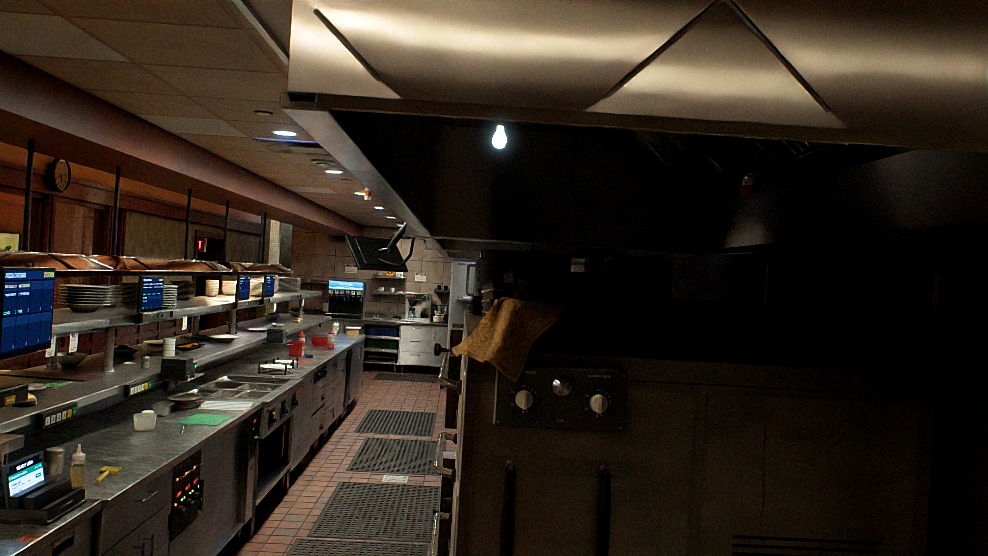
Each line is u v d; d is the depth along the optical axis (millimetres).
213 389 5644
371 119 1351
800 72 877
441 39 860
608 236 3799
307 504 6134
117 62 3329
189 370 4815
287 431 6399
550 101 866
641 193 3805
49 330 3147
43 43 3091
